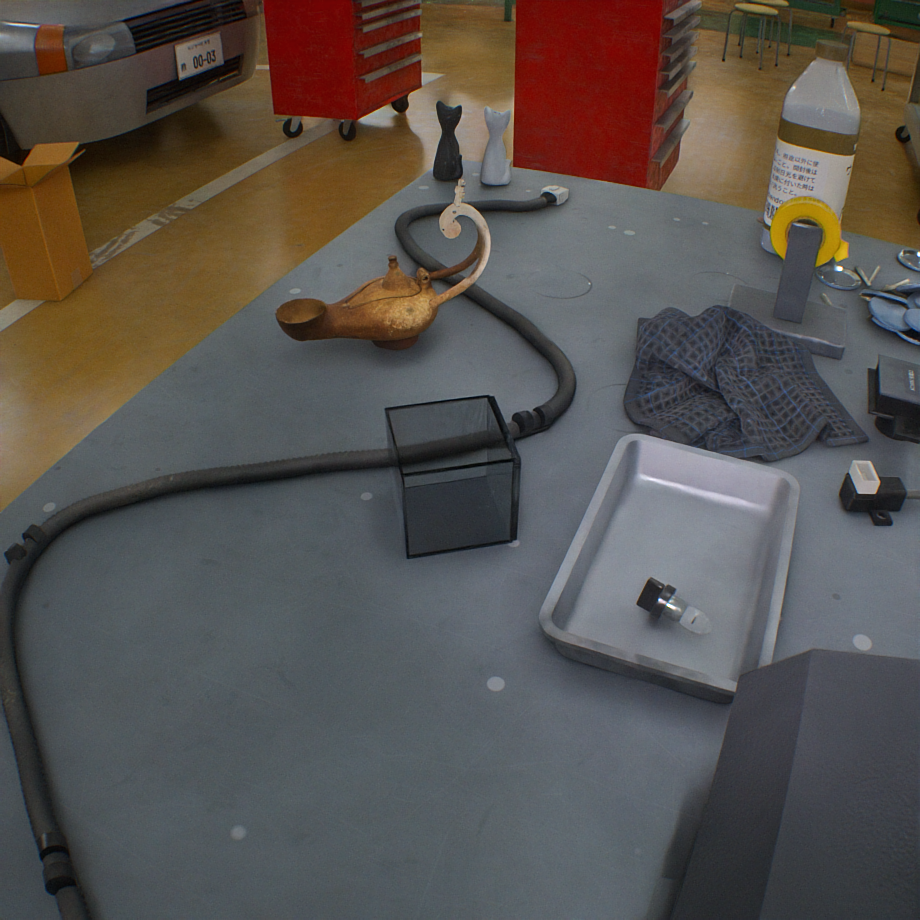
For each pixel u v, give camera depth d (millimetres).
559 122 2466
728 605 521
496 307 816
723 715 456
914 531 572
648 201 1086
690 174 3288
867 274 925
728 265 928
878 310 807
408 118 3926
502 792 421
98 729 446
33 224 2270
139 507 603
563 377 712
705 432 650
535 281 888
